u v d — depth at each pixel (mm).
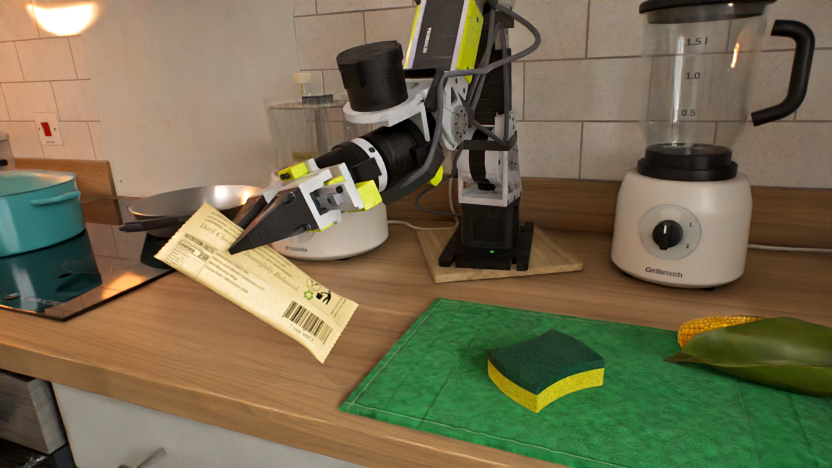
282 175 472
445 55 592
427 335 581
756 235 824
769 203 805
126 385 545
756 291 666
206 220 437
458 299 678
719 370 495
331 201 405
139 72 1205
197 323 641
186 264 419
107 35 1207
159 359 563
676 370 498
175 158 1243
